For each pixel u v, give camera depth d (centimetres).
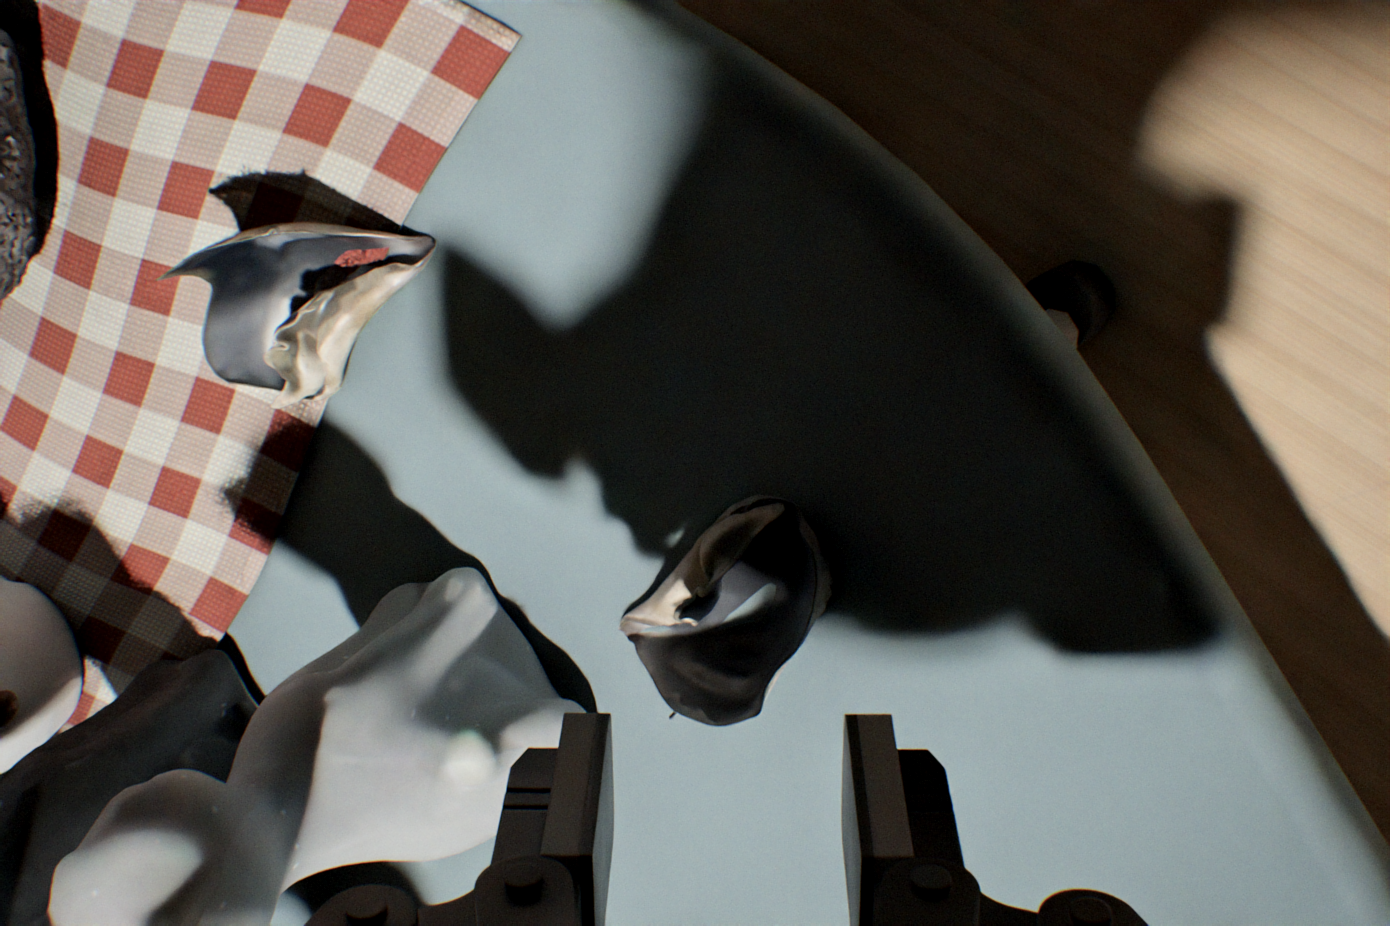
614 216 30.5
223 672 36.9
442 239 32.4
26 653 37.9
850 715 25.4
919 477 29.0
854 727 25.1
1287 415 34.2
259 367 34.5
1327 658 35.0
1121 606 27.8
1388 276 32.6
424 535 34.4
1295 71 32.5
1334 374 33.6
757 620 31.2
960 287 27.9
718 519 30.5
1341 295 33.1
